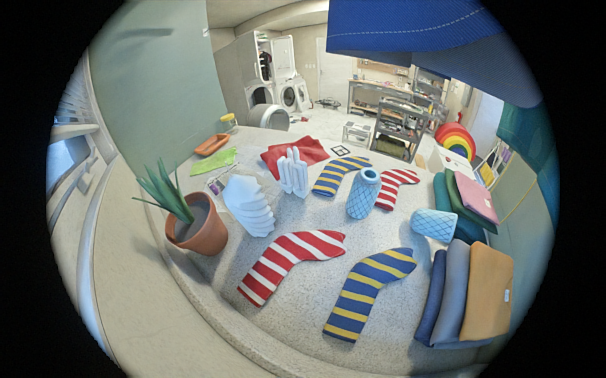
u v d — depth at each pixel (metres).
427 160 1.883
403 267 0.213
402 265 0.216
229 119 0.624
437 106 2.175
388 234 0.276
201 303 0.128
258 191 0.225
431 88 2.020
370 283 0.206
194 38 0.294
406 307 0.163
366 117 3.118
